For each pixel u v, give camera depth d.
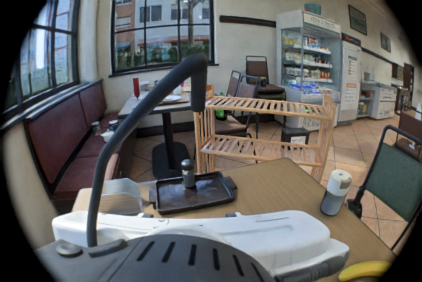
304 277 0.072
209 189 0.538
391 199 0.508
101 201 0.407
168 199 0.497
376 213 1.143
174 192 0.525
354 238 0.321
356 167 1.841
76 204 0.441
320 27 2.210
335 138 2.605
